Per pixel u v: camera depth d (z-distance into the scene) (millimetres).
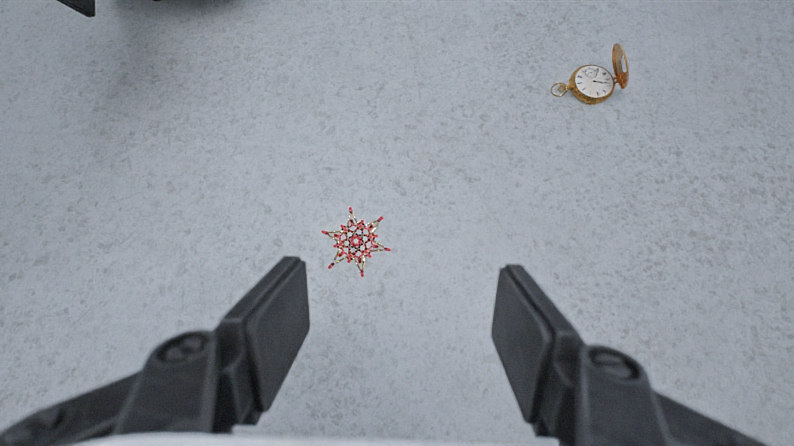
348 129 337
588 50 355
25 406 277
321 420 269
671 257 296
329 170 326
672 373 272
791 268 291
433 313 289
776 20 359
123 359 285
